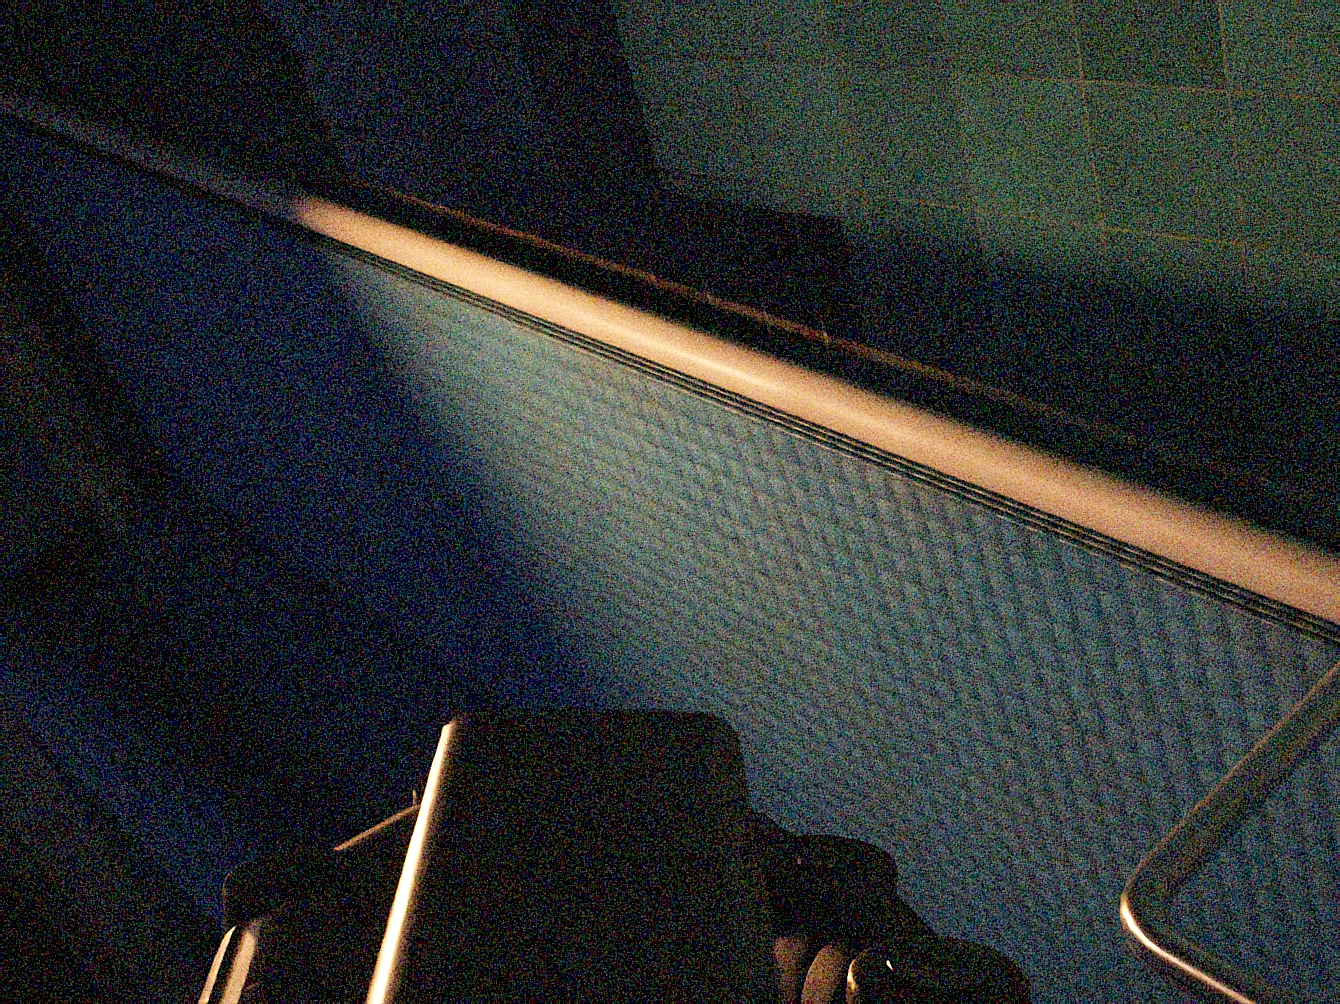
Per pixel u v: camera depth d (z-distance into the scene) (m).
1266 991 0.716
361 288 1.622
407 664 2.177
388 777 2.079
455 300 1.474
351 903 0.134
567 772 0.081
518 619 1.845
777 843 0.164
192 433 2.449
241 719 2.281
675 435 1.310
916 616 1.194
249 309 1.917
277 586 2.407
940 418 1.072
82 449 2.618
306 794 2.127
